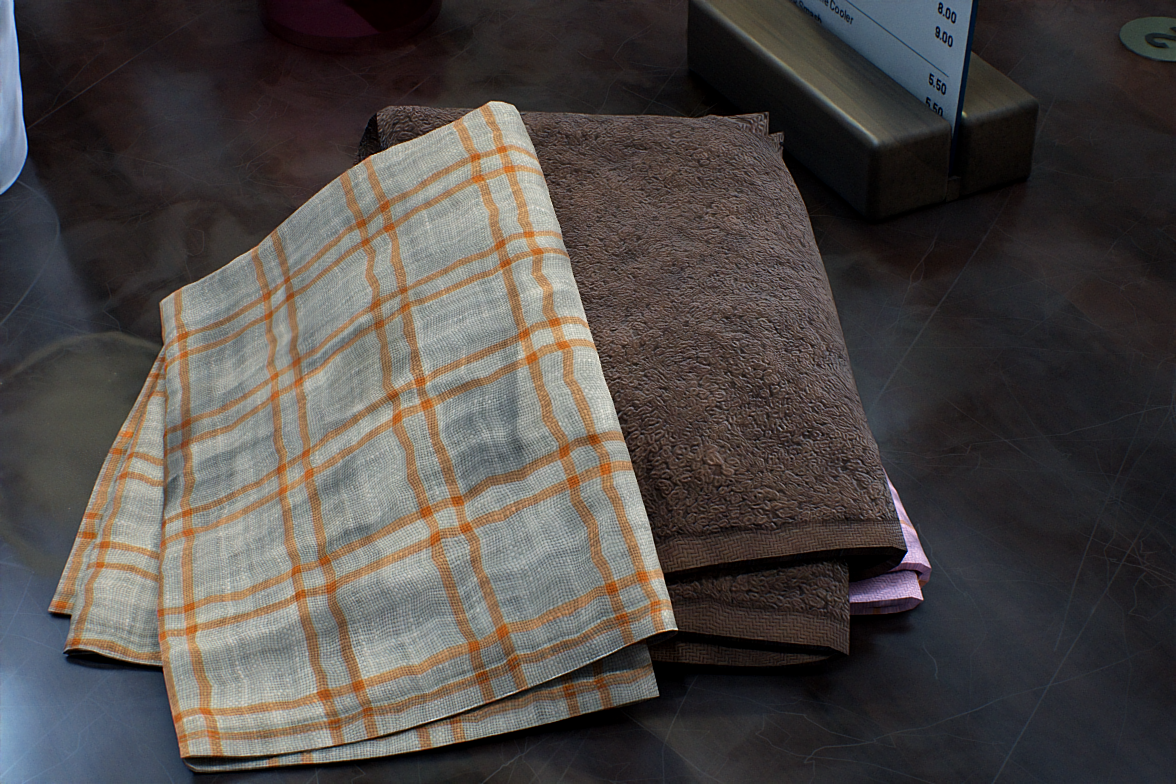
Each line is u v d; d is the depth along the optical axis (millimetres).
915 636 586
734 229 646
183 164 761
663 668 577
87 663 577
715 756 553
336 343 618
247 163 761
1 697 567
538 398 576
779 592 574
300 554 581
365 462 586
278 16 841
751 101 775
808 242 657
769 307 619
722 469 580
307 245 652
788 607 573
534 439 572
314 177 755
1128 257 720
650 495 577
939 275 711
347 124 781
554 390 575
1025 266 715
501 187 625
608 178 662
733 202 656
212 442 624
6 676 573
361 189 646
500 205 621
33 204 742
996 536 616
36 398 662
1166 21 839
